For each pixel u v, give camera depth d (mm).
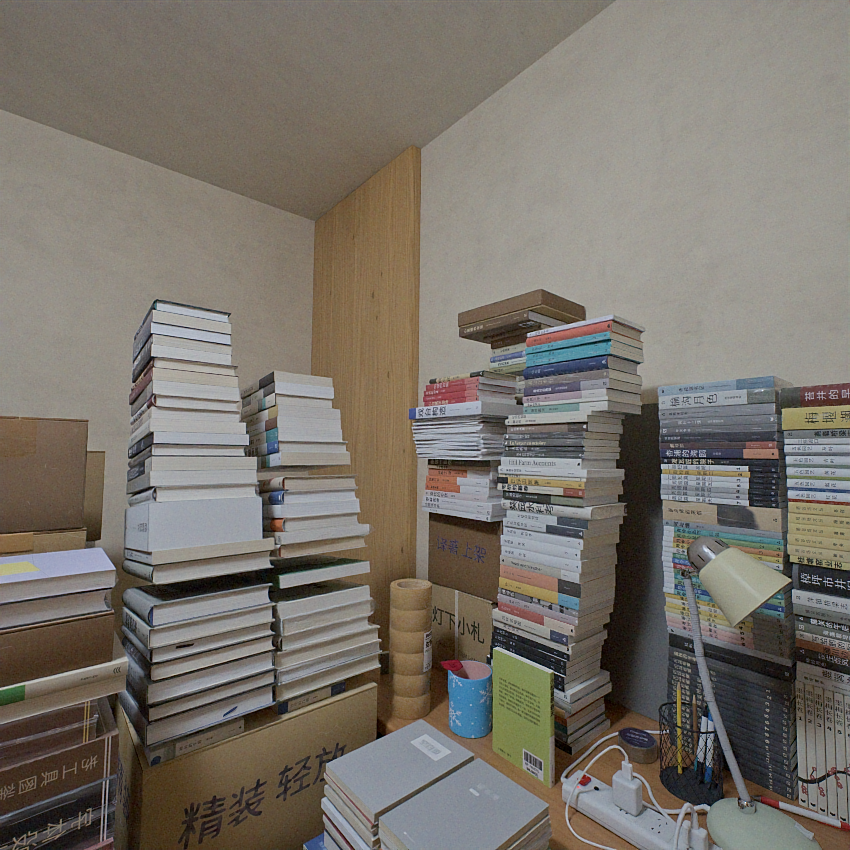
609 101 1327
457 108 1748
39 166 1847
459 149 1800
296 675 914
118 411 1987
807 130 978
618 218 1290
